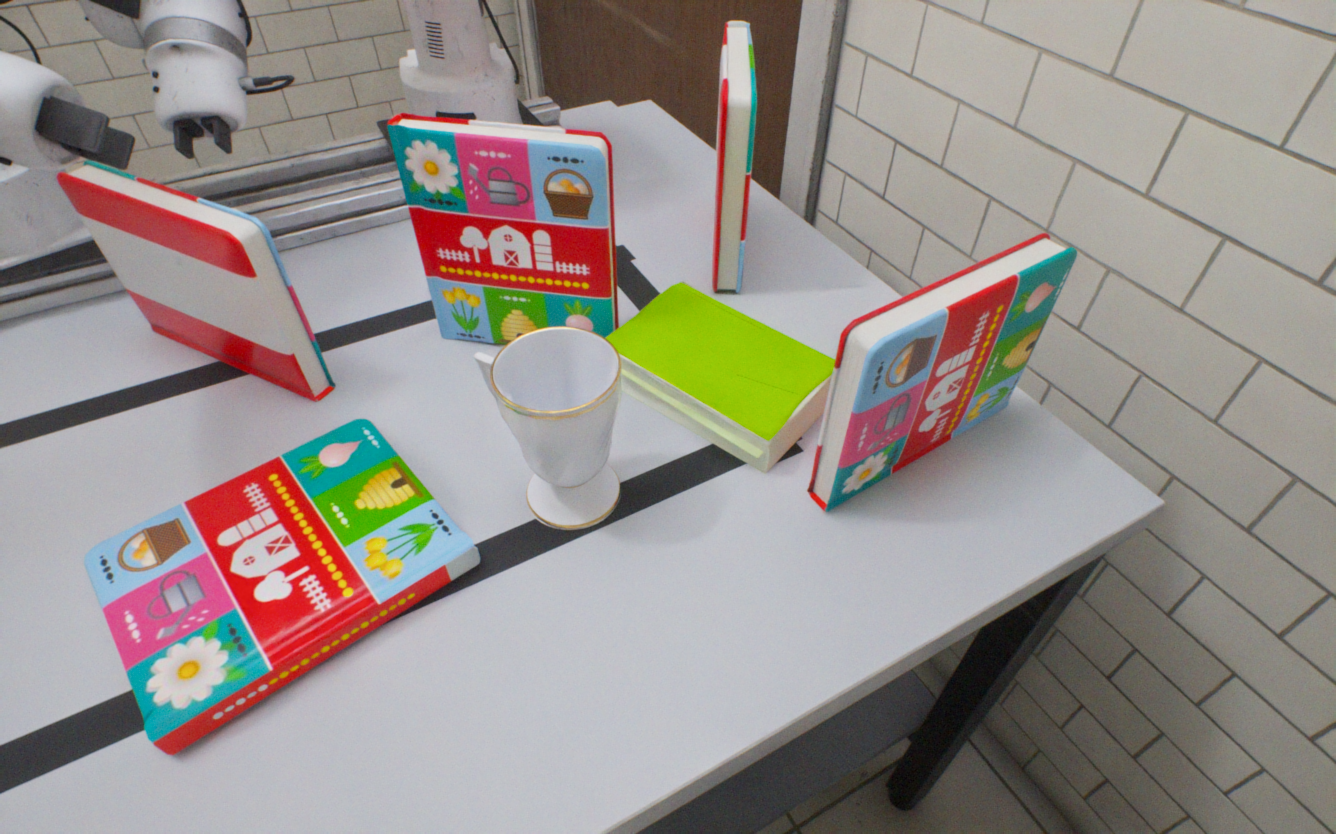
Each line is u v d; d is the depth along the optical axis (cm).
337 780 43.2
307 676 47.6
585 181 56.5
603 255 61.1
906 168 90.2
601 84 159.1
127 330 71.3
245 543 50.8
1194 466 71.4
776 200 89.3
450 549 51.2
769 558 54.1
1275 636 70.3
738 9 109.0
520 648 49.0
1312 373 59.8
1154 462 75.0
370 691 46.9
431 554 50.9
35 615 50.4
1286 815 76.1
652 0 128.9
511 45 192.3
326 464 55.8
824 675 47.9
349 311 73.6
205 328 64.3
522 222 59.9
